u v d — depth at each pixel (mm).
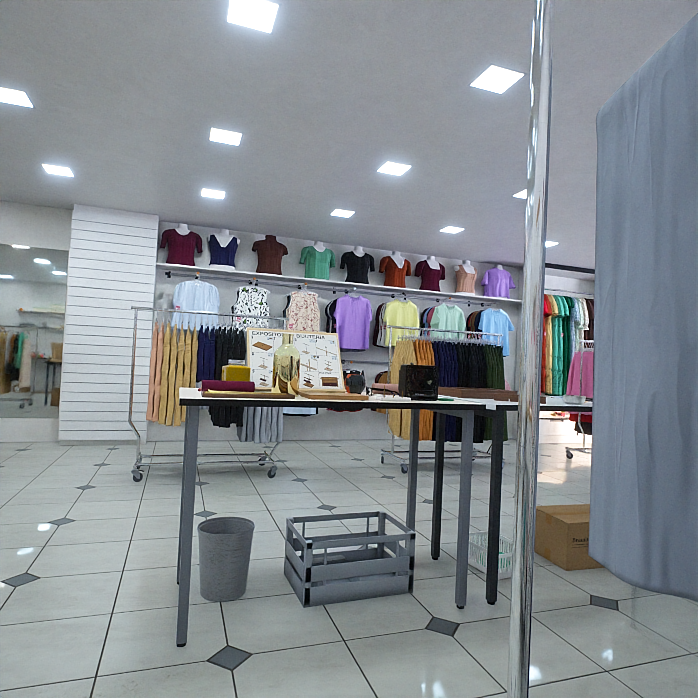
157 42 2482
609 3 2081
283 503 3486
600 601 2205
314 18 2255
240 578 2075
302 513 3277
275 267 5991
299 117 3178
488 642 1831
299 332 2393
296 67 2638
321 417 6429
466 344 4989
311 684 1546
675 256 847
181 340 4022
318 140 3496
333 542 2071
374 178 4160
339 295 6521
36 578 2172
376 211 5054
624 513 880
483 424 4916
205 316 5619
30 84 2933
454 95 2838
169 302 5830
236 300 6084
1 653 1629
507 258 6894
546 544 2675
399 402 1953
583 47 2369
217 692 1488
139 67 2706
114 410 5358
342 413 6524
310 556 2035
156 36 2435
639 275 895
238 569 2062
